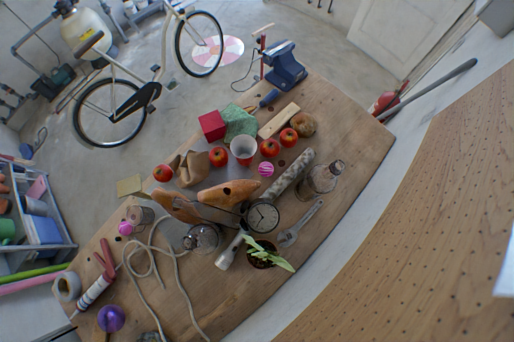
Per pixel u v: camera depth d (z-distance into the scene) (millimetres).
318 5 1946
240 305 520
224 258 523
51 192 1523
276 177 634
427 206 224
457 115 286
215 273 549
